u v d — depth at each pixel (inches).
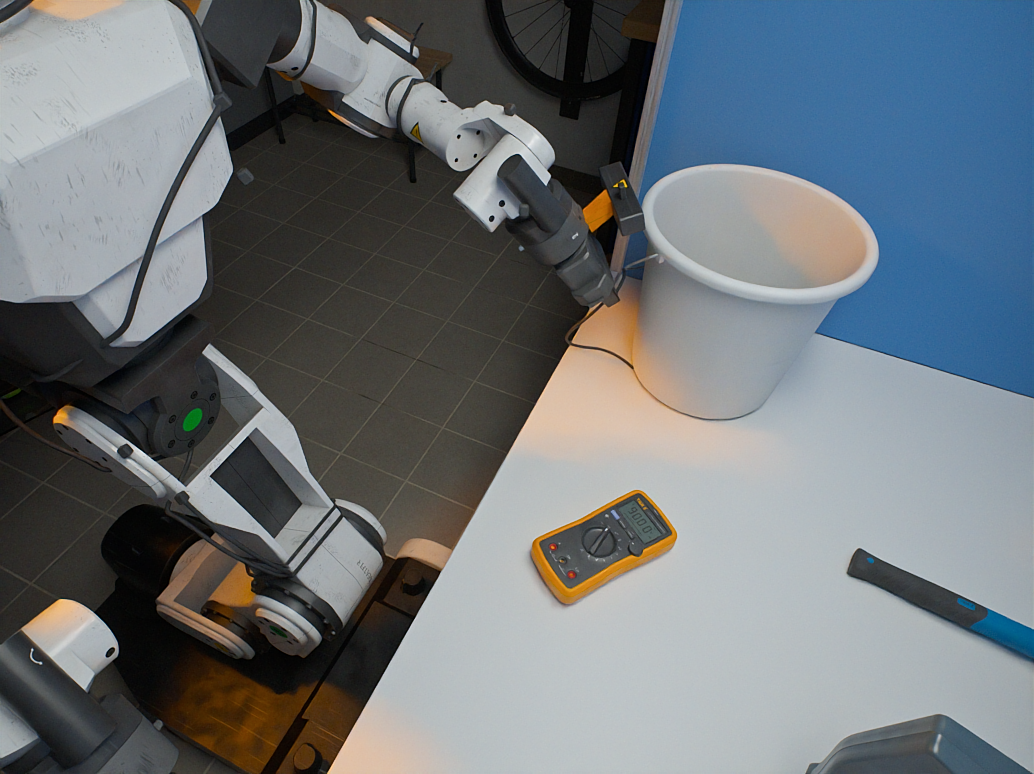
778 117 35.64
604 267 33.65
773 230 37.59
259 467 33.15
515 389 77.56
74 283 19.14
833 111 34.35
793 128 35.70
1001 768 17.14
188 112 20.33
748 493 34.56
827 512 34.01
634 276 46.65
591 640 28.78
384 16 103.18
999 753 17.36
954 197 34.76
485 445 71.64
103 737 17.46
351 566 35.18
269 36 24.79
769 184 36.28
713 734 26.46
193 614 44.04
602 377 39.82
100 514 63.52
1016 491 35.59
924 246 37.07
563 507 33.36
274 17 24.65
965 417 39.12
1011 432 38.50
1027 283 36.18
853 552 32.49
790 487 34.97
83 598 57.85
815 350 42.49
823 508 34.17
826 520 33.67
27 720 16.90
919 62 31.46
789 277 38.02
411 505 65.97
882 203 36.43
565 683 27.49
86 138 17.55
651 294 34.45
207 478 29.31
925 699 27.87
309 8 27.38
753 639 29.21
